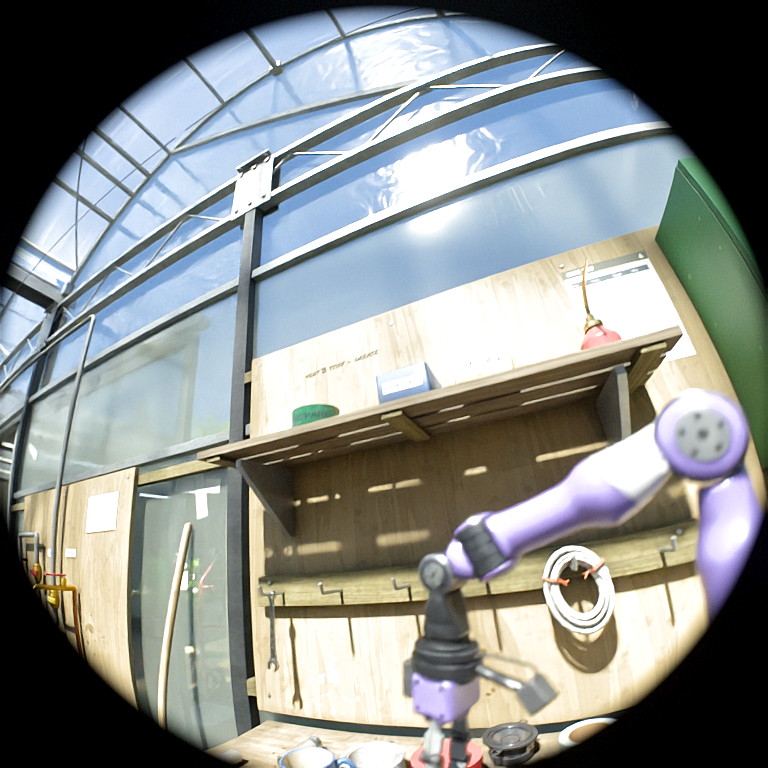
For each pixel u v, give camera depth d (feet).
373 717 2.114
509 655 1.960
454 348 2.763
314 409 2.330
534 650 1.919
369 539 2.540
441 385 2.706
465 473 2.426
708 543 0.647
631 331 2.274
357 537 2.580
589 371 1.808
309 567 2.649
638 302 2.311
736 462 0.626
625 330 2.293
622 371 1.668
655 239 2.375
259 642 2.602
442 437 2.571
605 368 1.796
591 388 2.079
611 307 2.378
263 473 2.621
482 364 1.982
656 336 1.561
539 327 2.547
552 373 1.772
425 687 0.927
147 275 5.673
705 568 0.637
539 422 2.341
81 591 3.666
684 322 2.147
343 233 3.864
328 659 2.361
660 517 1.885
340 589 2.397
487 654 0.932
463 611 1.059
